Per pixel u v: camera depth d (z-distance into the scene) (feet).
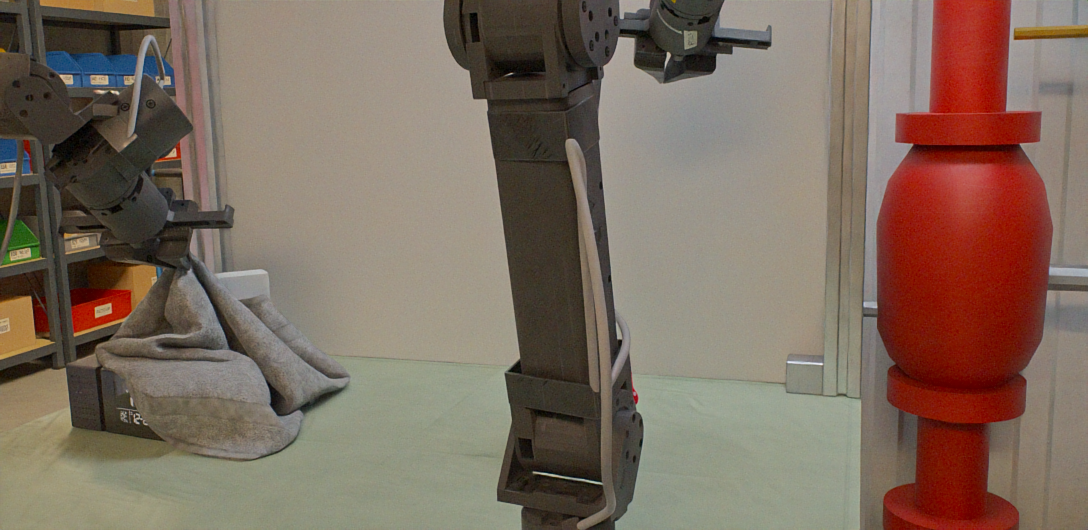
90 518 2.653
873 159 4.735
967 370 3.986
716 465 2.927
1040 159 4.498
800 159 3.587
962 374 4.002
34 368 15.169
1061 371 4.630
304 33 4.097
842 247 3.493
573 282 1.916
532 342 2.006
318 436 3.262
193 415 3.097
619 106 3.753
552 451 2.057
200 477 2.927
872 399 4.901
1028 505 4.751
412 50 3.967
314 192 4.201
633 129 3.751
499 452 3.076
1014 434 4.734
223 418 3.107
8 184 14.091
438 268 4.085
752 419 3.331
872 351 4.869
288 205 4.248
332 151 4.145
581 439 2.023
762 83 3.584
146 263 3.189
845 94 3.409
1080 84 4.418
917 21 4.580
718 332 3.778
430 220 4.061
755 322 3.729
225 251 4.324
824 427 3.235
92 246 15.781
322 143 4.153
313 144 4.166
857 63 3.354
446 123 3.973
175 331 3.414
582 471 2.050
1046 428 4.671
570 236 1.885
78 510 2.708
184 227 3.079
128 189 2.868
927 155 4.018
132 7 16.709
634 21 2.956
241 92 4.229
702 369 3.819
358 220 4.160
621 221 3.822
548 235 1.903
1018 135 3.856
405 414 3.469
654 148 3.739
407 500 2.724
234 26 4.189
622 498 2.035
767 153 3.618
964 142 3.865
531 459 2.095
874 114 4.702
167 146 2.881
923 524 4.196
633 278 3.844
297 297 4.308
